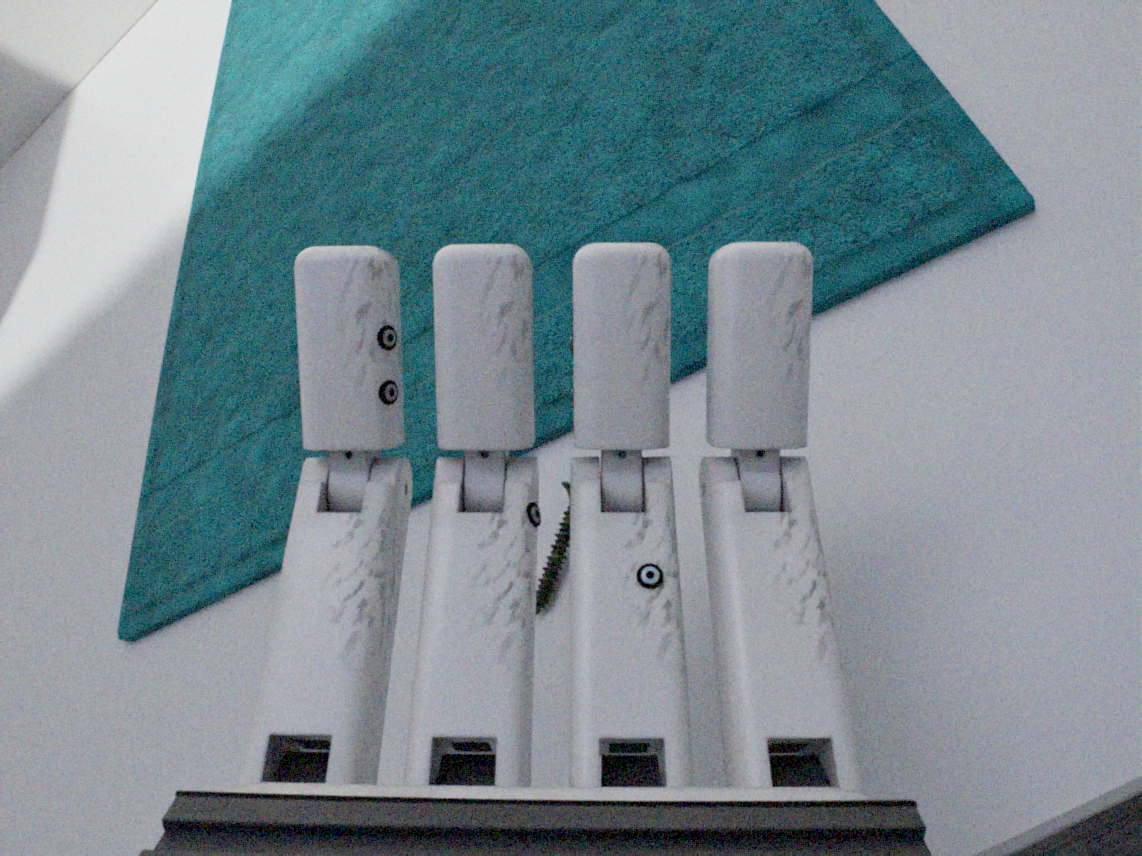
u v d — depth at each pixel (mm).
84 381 383
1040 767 118
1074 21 170
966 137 168
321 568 104
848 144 185
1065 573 127
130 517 300
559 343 208
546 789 81
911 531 144
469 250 107
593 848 71
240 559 244
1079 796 114
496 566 104
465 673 96
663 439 111
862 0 203
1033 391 142
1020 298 151
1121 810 639
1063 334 144
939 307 159
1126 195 148
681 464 177
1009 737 122
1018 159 163
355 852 70
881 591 142
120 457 326
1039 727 120
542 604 178
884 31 194
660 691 95
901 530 145
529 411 112
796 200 186
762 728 92
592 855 70
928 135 174
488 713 94
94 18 652
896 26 198
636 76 240
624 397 109
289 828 72
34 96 681
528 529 108
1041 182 158
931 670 132
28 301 490
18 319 485
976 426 145
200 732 225
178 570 260
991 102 173
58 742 263
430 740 92
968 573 135
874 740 132
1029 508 134
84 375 386
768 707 93
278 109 386
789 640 98
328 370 109
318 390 110
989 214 158
